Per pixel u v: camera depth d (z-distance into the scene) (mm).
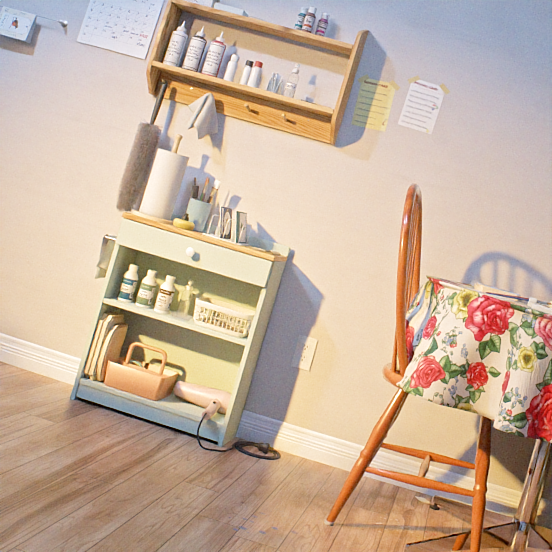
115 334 3013
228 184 3210
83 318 3178
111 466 2414
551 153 3181
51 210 3223
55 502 2045
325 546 2286
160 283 3161
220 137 3229
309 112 3213
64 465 2309
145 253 3174
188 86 3239
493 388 2309
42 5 3306
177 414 2938
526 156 3183
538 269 3140
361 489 2899
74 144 3246
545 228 3154
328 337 3141
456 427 3094
